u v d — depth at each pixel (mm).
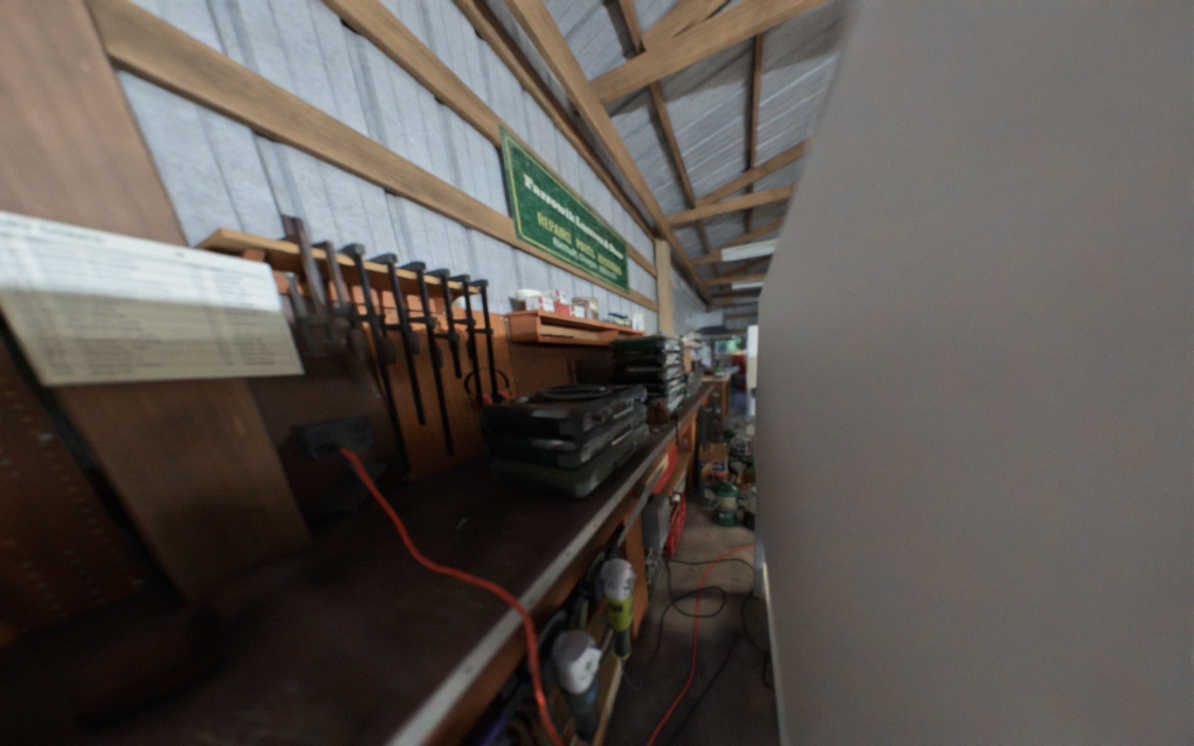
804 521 211
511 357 1136
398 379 764
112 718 264
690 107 1832
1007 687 51
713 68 1627
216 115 524
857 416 120
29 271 321
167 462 402
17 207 316
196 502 424
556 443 638
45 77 327
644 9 1284
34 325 325
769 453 467
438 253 910
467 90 955
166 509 402
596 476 698
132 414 378
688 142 2115
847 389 132
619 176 2193
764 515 532
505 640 378
